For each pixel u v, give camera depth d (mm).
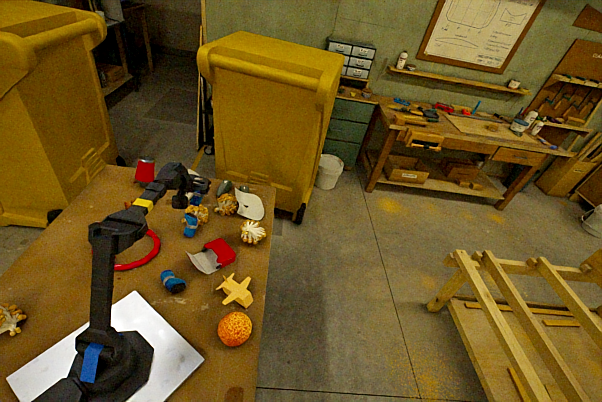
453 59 2899
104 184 1380
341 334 1838
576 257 2817
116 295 976
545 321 1923
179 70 5022
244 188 1448
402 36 2784
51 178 1818
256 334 951
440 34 2756
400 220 2818
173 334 894
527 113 3251
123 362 744
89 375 700
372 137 3492
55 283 974
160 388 783
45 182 1837
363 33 2771
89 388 721
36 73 1589
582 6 2611
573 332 1915
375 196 3062
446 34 2755
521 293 2346
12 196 1907
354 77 2864
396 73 2985
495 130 2775
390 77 3033
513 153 2716
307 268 2194
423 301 2132
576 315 1535
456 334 1968
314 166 2557
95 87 2129
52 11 1712
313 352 1724
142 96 4004
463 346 1909
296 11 2661
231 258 1129
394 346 1833
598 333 1427
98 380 706
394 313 2016
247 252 1205
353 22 2713
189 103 4074
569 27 2719
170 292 1016
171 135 3343
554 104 3181
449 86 3087
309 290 2048
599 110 3240
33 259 1028
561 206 3530
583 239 3069
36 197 1917
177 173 881
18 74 1391
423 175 3007
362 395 1590
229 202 1359
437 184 3136
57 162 1806
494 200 3387
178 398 786
